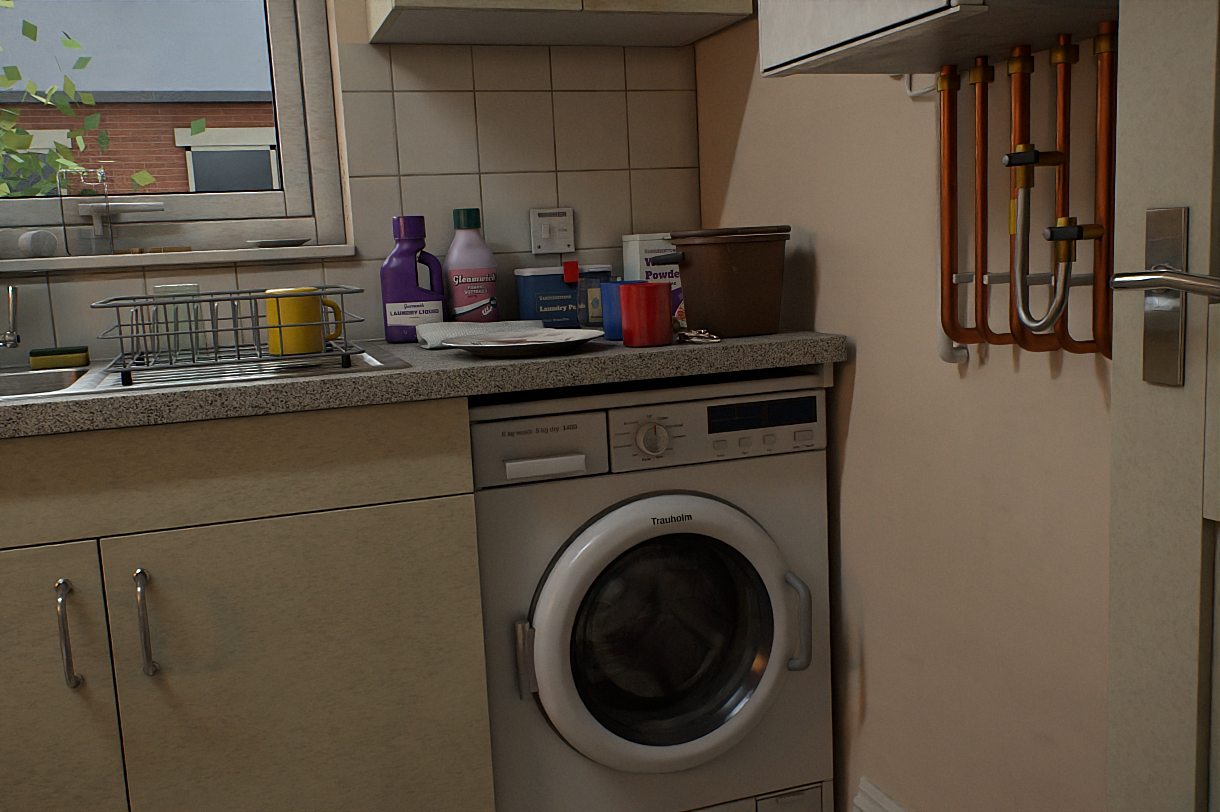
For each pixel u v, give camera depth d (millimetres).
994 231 1439
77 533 1460
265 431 1521
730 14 1949
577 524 1720
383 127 2075
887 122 1642
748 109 2059
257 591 1543
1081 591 1350
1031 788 1475
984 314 1385
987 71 1337
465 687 1659
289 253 2033
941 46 1250
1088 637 1347
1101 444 1296
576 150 2200
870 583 1808
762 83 1998
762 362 1726
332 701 1596
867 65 1366
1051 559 1395
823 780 1931
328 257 2071
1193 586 967
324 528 1562
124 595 1488
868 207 1711
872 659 1825
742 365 1716
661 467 1765
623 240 2211
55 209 2045
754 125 2042
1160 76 950
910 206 1607
